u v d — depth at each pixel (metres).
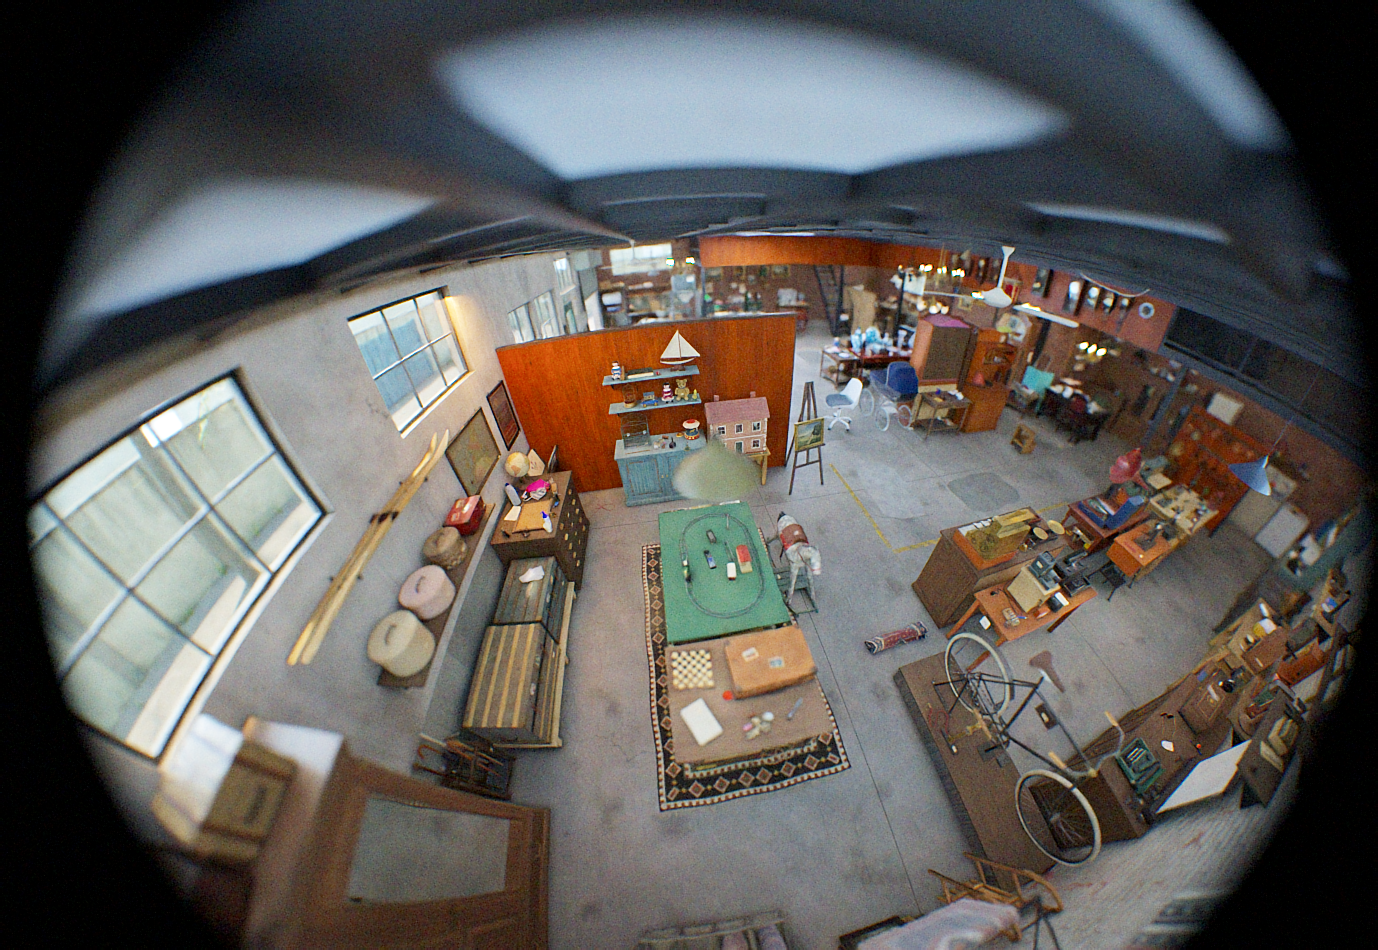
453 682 2.123
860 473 5.056
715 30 0.126
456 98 0.245
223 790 0.365
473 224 0.799
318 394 1.348
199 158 0.057
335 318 1.438
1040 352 6.603
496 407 3.596
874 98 0.360
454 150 0.262
